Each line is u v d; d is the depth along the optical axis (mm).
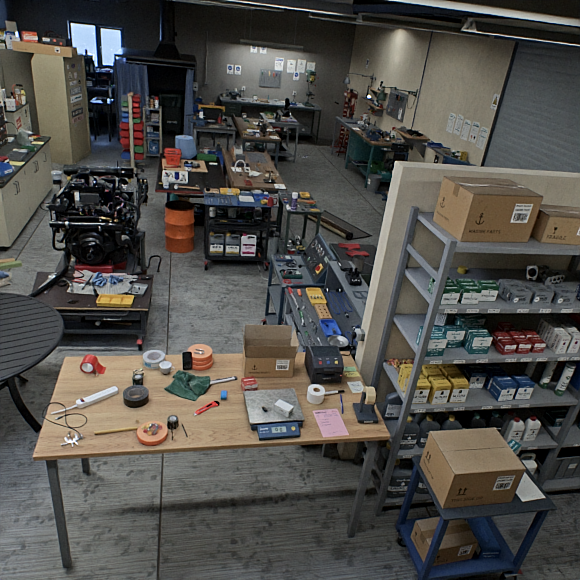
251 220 6357
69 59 8963
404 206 2899
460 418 3375
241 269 6457
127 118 9342
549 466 3501
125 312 4537
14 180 6307
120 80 11080
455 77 8360
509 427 3335
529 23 3502
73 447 2482
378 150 11059
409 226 2924
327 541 3199
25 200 6761
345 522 3336
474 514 2616
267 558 3055
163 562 2962
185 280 6034
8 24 9008
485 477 2565
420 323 3172
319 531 3256
